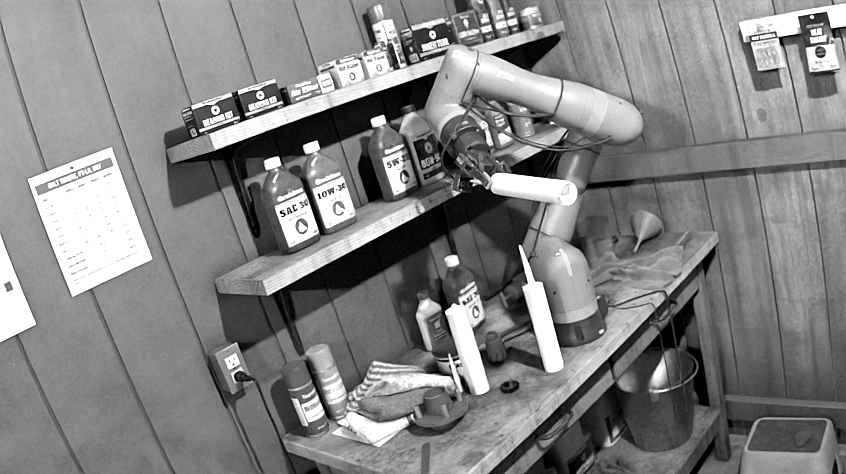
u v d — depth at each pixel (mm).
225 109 1612
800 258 2155
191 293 1714
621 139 1764
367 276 2083
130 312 1605
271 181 1719
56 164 1497
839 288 2083
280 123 1627
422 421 1630
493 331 1909
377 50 1923
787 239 2167
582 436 2309
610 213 2642
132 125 1624
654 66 2287
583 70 2488
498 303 2317
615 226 2647
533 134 2392
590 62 2455
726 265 2369
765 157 2089
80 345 1518
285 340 1888
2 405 1385
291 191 1740
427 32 2083
